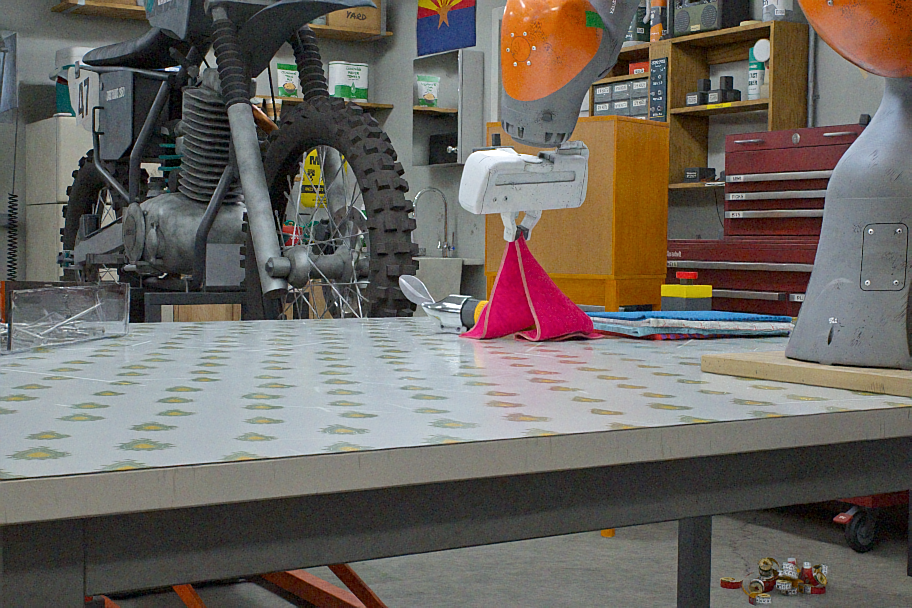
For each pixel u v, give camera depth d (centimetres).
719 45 540.5
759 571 377.3
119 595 358.9
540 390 121.9
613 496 98.1
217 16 308.8
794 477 107.9
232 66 303.4
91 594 77.9
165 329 198.0
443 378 131.6
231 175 327.6
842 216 132.9
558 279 452.7
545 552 421.8
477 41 693.3
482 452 90.7
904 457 114.9
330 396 115.2
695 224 556.4
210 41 342.2
